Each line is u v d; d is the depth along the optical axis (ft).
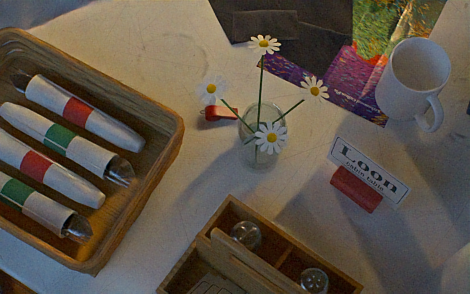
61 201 3.055
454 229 3.088
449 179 3.174
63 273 2.956
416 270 3.014
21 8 3.425
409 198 3.133
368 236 3.062
